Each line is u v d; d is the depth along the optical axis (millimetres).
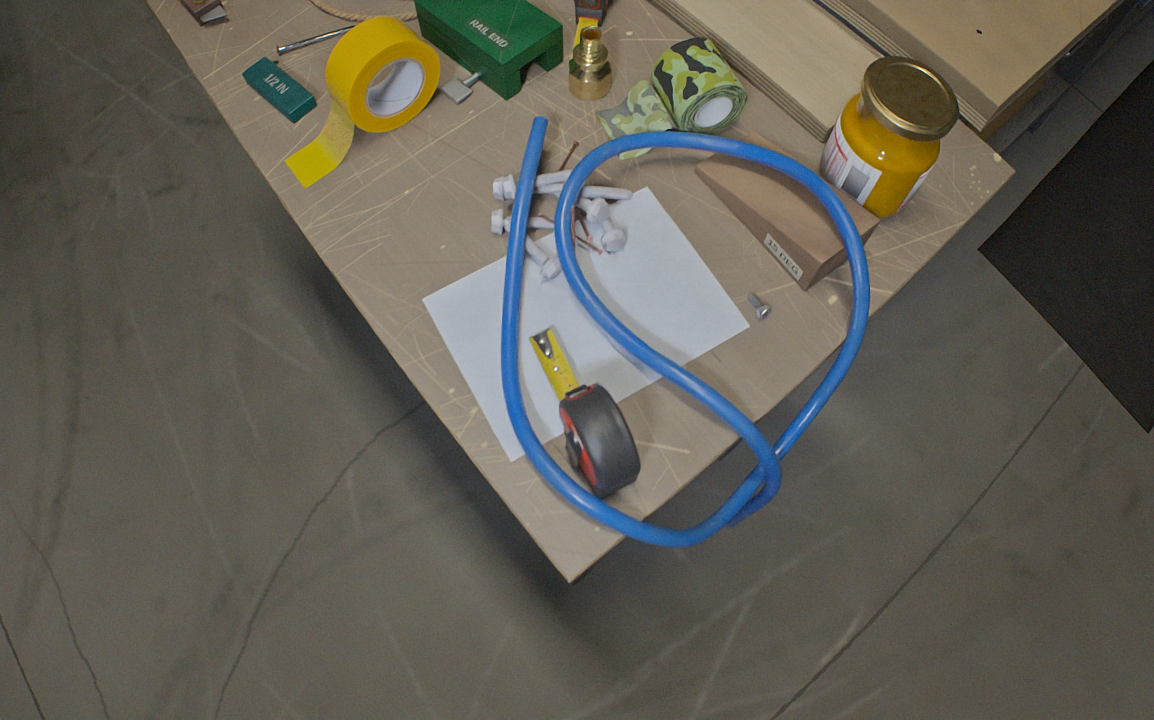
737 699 1172
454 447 1357
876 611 1222
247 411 1389
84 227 1578
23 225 1590
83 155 1669
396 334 458
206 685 1183
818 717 1153
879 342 1426
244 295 1491
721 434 430
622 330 436
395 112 509
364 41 456
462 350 453
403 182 504
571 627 1229
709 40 490
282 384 1411
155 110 1716
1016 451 1328
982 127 563
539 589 1255
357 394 1401
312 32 569
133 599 1242
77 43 1849
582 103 529
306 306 1477
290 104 521
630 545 1283
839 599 1233
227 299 1488
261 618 1234
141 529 1296
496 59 496
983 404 1369
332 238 487
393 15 565
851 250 425
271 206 1578
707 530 437
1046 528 1264
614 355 450
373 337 1447
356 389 1405
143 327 1467
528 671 1200
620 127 518
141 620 1226
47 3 1941
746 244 480
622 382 443
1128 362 1393
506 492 419
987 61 554
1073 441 1331
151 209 1589
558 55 535
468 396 442
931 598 1225
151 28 1850
